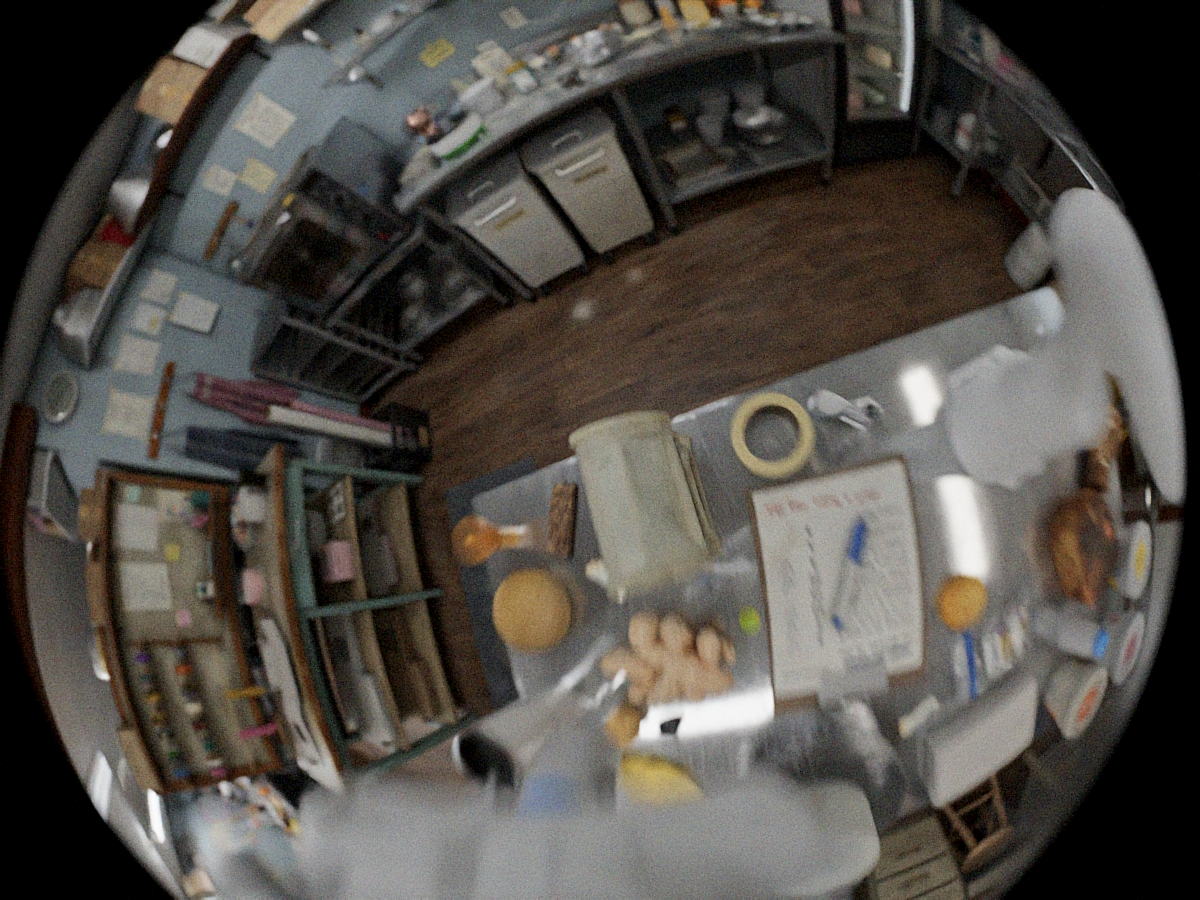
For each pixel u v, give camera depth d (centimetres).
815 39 39.2
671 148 121.8
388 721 120.6
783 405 40.3
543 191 125.0
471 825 8.8
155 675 52.8
